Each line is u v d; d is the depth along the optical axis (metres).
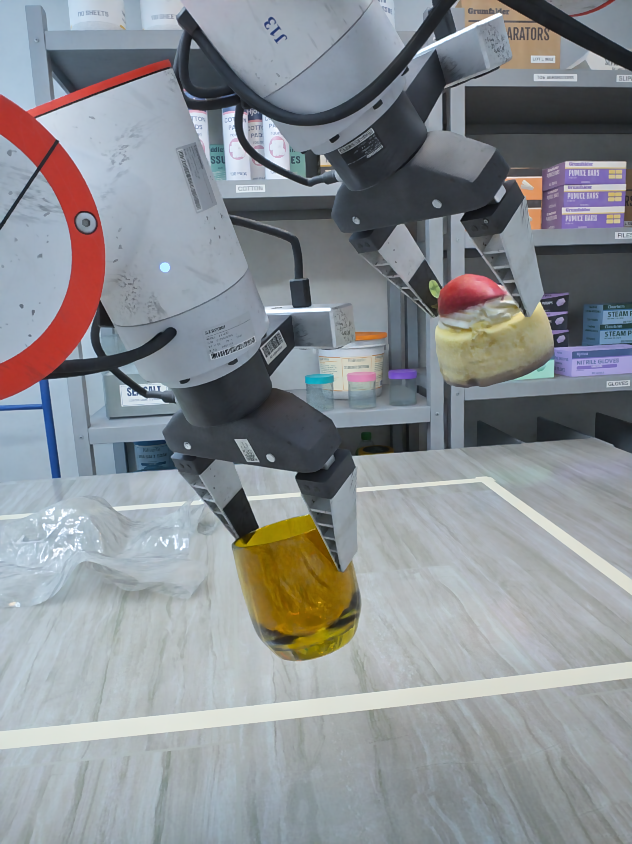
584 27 0.258
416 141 0.338
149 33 1.342
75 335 0.163
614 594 0.720
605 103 1.712
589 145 1.970
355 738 0.504
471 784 0.451
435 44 0.355
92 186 0.260
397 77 0.310
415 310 1.950
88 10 1.368
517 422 2.123
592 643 0.623
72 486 1.252
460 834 0.409
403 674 0.587
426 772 0.464
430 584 0.767
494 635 0.646
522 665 0.592
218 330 0.311
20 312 0.156
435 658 0.611
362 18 0.293
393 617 0.692
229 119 1.443
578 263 2.041
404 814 0.427
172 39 1.350
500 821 0.417
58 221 0.157
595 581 0.754
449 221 1.511
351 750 0.491
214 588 0.781
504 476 1.195
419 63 0.360
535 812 0.423
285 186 1.438
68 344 0.163
